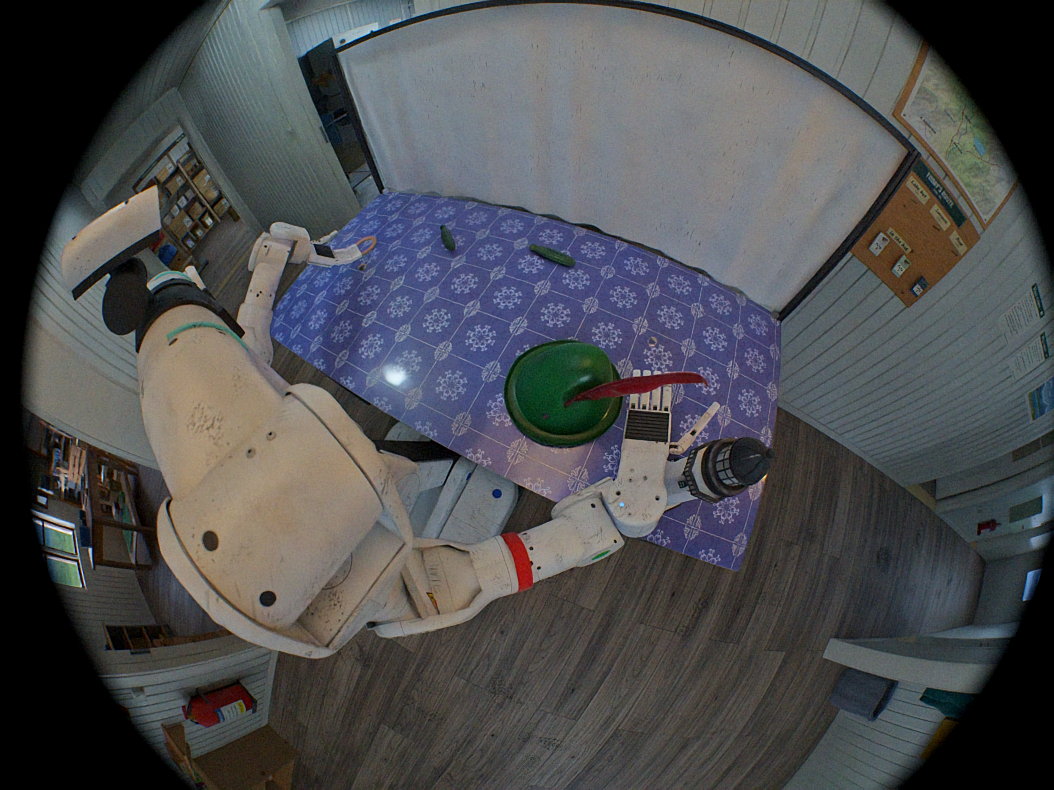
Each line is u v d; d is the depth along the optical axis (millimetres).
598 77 395
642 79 361
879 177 225
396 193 920
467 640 1048
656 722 855
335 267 782
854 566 1049
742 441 287
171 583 837
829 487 1248
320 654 112
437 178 820
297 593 98
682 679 947
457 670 987
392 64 418
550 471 573
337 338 683
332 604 144
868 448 1197
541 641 1055
